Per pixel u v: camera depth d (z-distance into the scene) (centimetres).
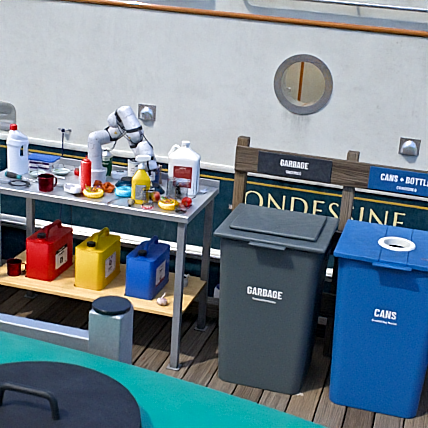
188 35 488.7
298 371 424.8
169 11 487.2
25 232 558.8
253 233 408.9
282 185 500.7
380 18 457.1
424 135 469.5
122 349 141.4
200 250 525.1
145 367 445.9
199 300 486.6
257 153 446.3
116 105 514.0
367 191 486.3
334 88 475.2
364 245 404.2
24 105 530.9
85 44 507.6
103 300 142.3
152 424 109.8
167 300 452.8
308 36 470.4
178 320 436.7
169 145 512.5
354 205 492.4
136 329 487.0
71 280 468.7
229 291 418.4
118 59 504.8
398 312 397.5
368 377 413.6
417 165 475.5
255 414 118.4
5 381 109.6
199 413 115.1
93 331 140.6
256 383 432.4
